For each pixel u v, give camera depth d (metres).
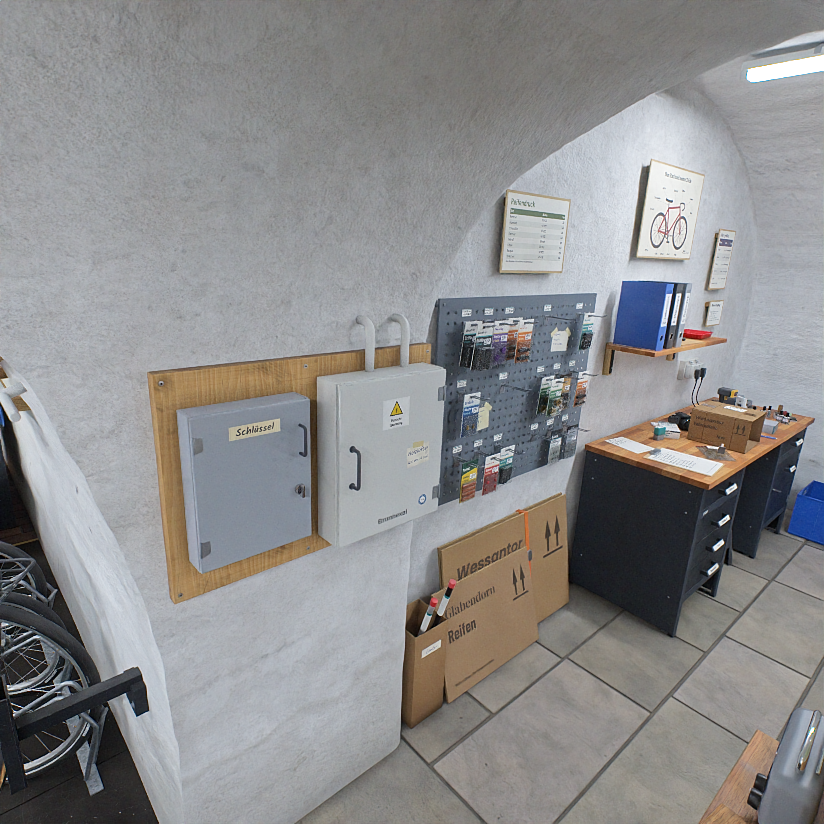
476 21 1.077
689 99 2.790
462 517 2.365
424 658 2.051
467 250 1.987
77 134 0.894
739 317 4.050
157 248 1.048
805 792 0.802
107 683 1.509
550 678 2.390
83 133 0.897
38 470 2.738
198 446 1.112
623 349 2.695
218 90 0.957
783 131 3.009
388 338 1.513
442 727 2.119
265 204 1.141
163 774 1.582
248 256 1.171
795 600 3.026
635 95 1.451
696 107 2.859
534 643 2.598
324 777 1.791
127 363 1.087
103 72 0.856
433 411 1.515
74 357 1.040
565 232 2.297
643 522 2.699
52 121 0.872
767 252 3.865
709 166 3.121
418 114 1.211
